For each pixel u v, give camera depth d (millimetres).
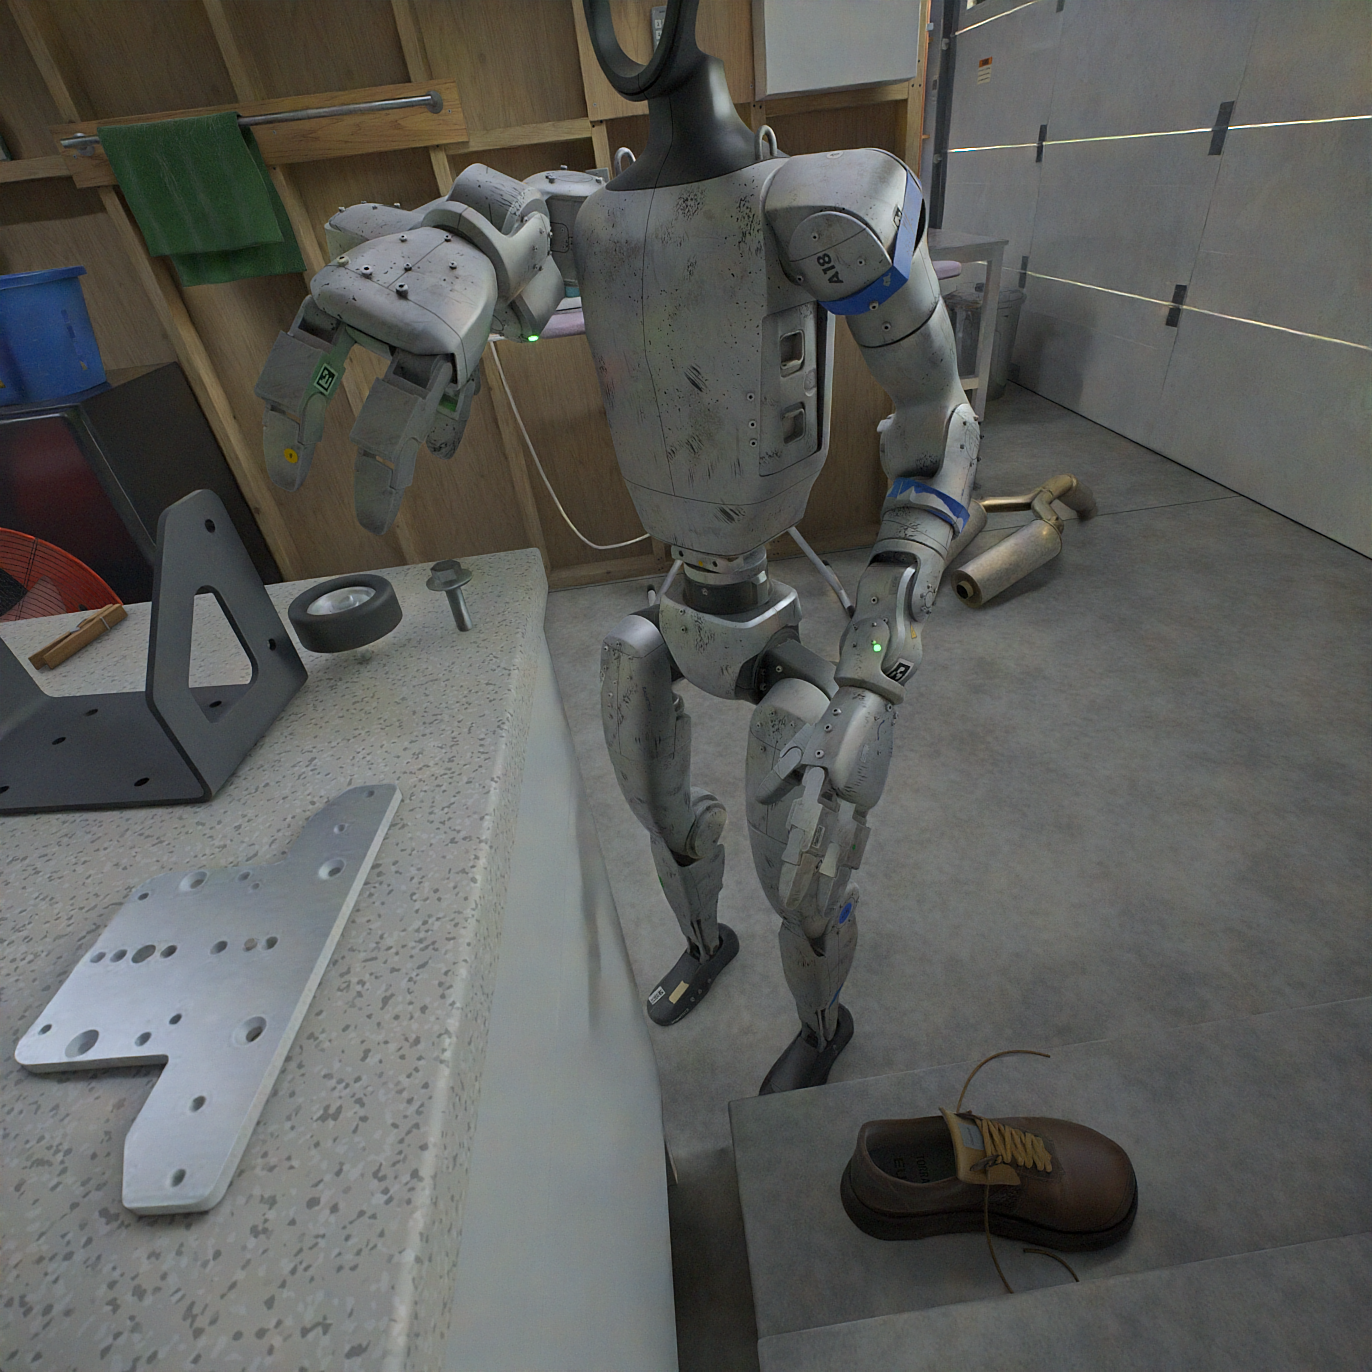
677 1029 1187
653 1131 816
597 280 580
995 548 2111
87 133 1697
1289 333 2291
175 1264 201
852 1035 1147
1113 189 2984
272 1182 215
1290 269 2253
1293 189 2204
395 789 343
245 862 323
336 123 1736
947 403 579
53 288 1623
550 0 1730
